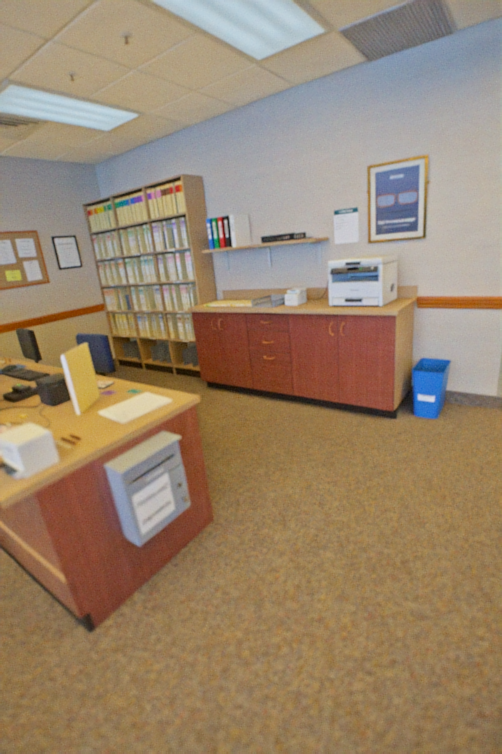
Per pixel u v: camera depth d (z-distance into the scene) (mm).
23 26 1854
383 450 2556
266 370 3483
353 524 1917
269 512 2074
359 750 1030
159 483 1551
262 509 2104
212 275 4168
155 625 1482
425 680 1187
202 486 1944
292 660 1300
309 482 2300
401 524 1879
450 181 2647
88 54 2213
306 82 2985
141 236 4332
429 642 1304
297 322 3124
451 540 1742
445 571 1582
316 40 2338
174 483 1624
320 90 2945
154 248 4211
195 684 1252
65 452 1412
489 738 1014
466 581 1523
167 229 4063
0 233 3978
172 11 1895
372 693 1170
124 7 1820
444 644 1290
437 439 2615
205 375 3991
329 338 2999
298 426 3026
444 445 2532
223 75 2709
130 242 4425
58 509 1308
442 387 2805
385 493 2124
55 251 4492
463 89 2423
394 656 1273
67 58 2223
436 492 2082
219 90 2965
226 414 3391
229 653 1346
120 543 1548
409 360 3130
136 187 4047
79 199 4671
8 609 1605
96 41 2087
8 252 4066
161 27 2032
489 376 2914
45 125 3243
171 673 1295
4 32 1877
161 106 3177
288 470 2447
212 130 3629
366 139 2874
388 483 2207
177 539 1832
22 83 2449
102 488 1449
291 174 3318
